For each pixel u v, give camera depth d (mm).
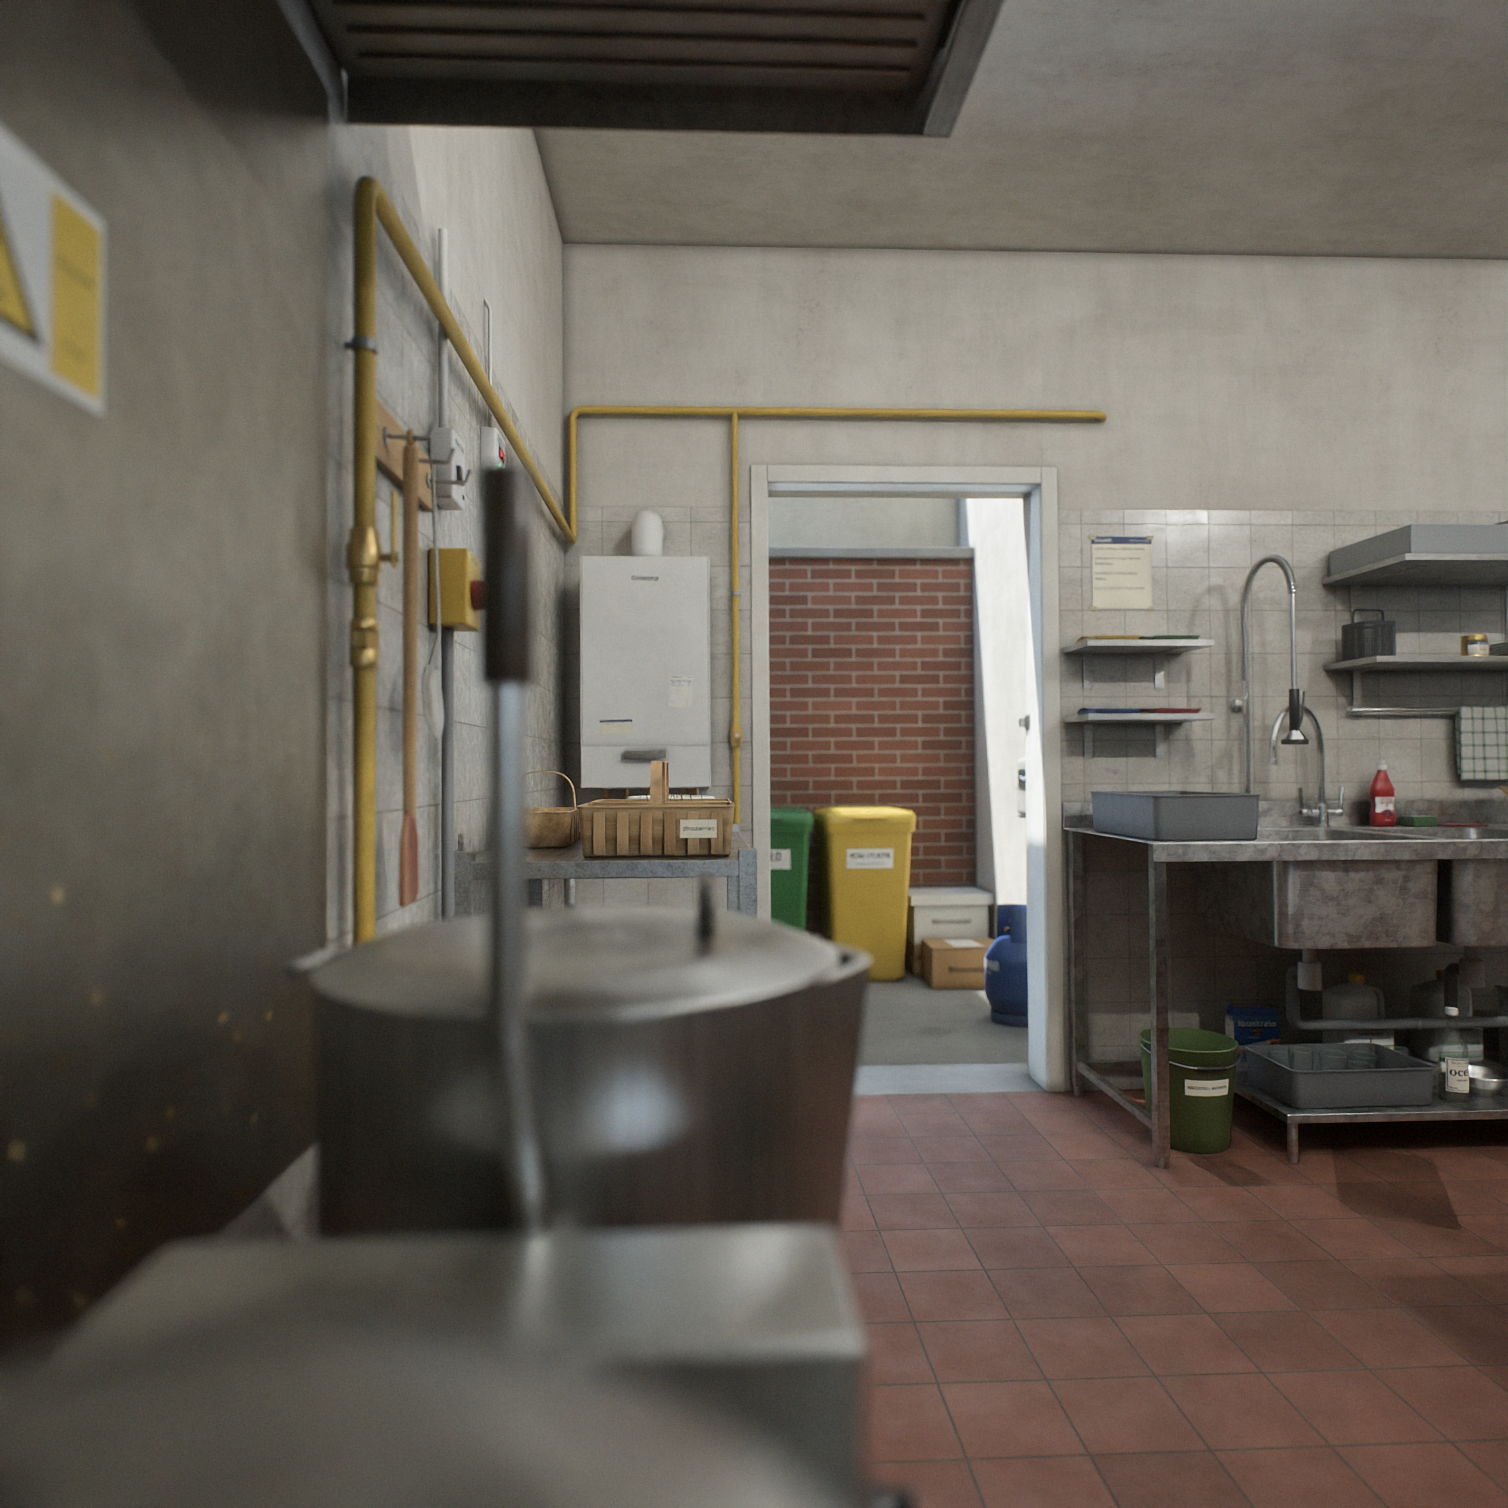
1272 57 2545
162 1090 846
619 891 3389
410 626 1401
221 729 954
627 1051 636
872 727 5707
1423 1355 1889
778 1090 698
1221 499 3511
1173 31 2452
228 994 965
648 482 3423
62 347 718
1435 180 3085
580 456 3414
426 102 1311
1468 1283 2150
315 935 1183
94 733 754
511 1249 544
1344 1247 2313
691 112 1327
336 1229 689
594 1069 631
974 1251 2305
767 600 3420
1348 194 3157
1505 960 3522
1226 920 3124
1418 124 2814
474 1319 475
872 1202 2568
